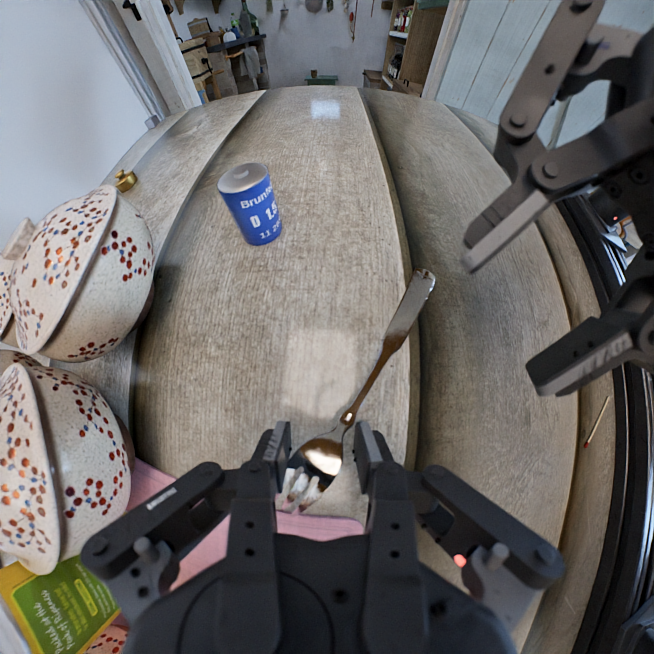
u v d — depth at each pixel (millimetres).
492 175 185
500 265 147
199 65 502
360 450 94
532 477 100
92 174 197
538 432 110
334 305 140
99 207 65
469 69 219
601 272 128
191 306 144
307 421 124
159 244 161
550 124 237
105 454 68
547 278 145
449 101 336
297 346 135
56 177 133
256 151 191
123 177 182
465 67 218
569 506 83
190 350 136
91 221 61
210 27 566
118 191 203
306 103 236
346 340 135
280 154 186
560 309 136
